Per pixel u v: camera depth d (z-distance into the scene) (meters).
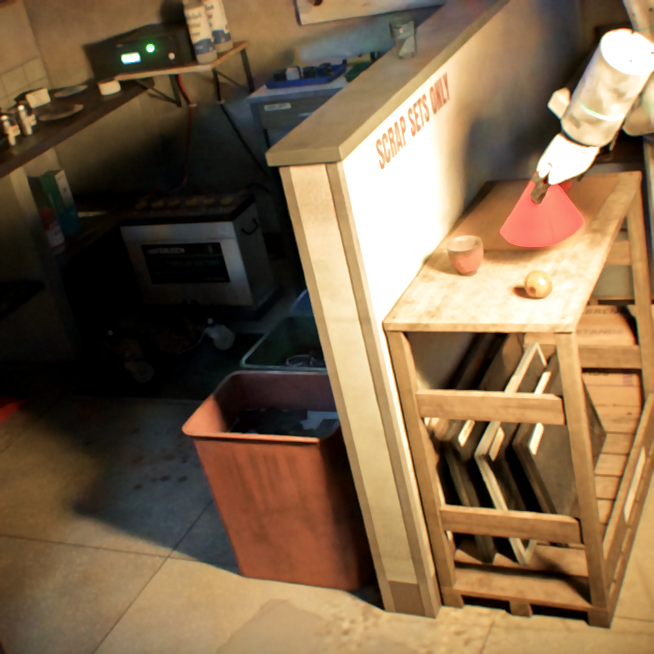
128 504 3.217
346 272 2.136
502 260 2.335
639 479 2.644
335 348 2.239
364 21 4.058
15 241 4.013
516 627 2.406
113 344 3.970
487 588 2.452
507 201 2.617
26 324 4.204
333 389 2.292
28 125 4.075
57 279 4.092
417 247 2.387
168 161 4.762
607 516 2.578
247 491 2.608
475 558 2.552
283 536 2.638
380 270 2.209
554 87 3.400
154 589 2.826
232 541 2.727
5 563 3.089
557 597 2.375
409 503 2.353
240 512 2.657
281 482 2.544
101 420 3.729
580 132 1.947
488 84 2.821
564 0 3.506
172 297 4.310
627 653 2.266
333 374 2.272
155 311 4.359
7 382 4.185
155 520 3.109
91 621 2.768
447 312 2.175
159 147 4.673
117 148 4.715
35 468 3.537
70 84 4.791
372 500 2.398
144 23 4.476
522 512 2.314
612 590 2.357
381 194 2.212
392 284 2.264
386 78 2.364
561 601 2.361
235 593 2.735
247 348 3.963
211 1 4.120
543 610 2.434
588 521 2.224
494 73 2.865
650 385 2.830
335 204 2.070
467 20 2.695
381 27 4.040
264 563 2.719
